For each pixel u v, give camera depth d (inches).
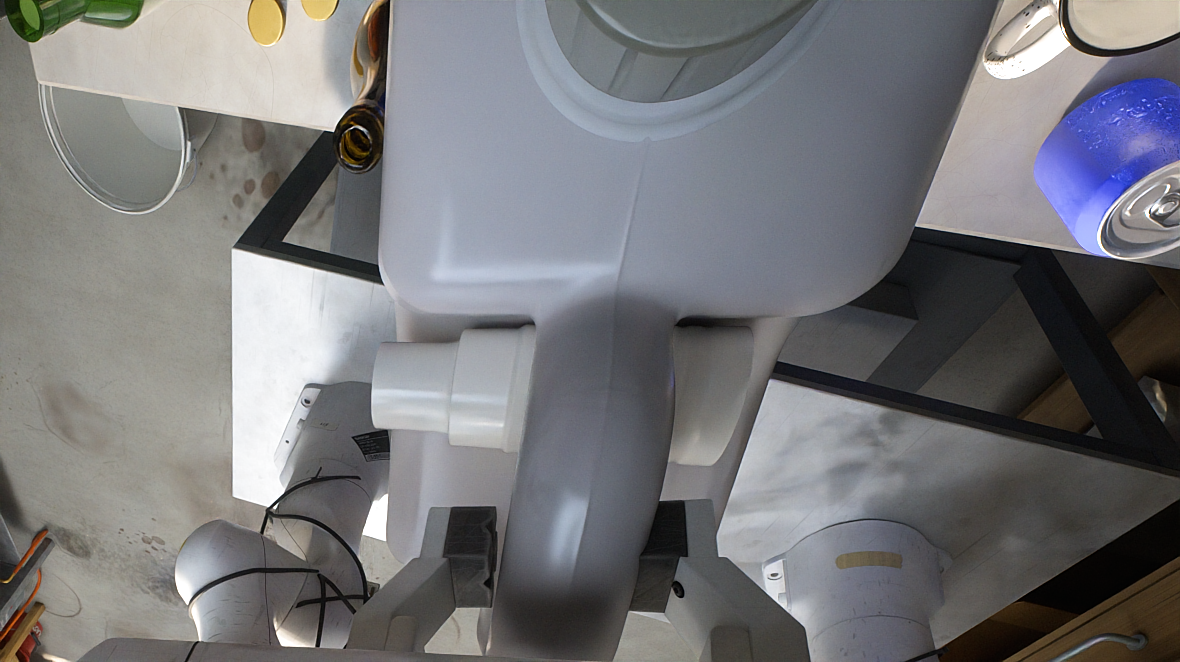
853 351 39.29
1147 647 32.75
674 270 5.02
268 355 34.65
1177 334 38.36
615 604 5.19
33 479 93.53
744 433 8.32
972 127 18.66
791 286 4.88
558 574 5.09
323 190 52.86
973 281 38.11
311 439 33.35
